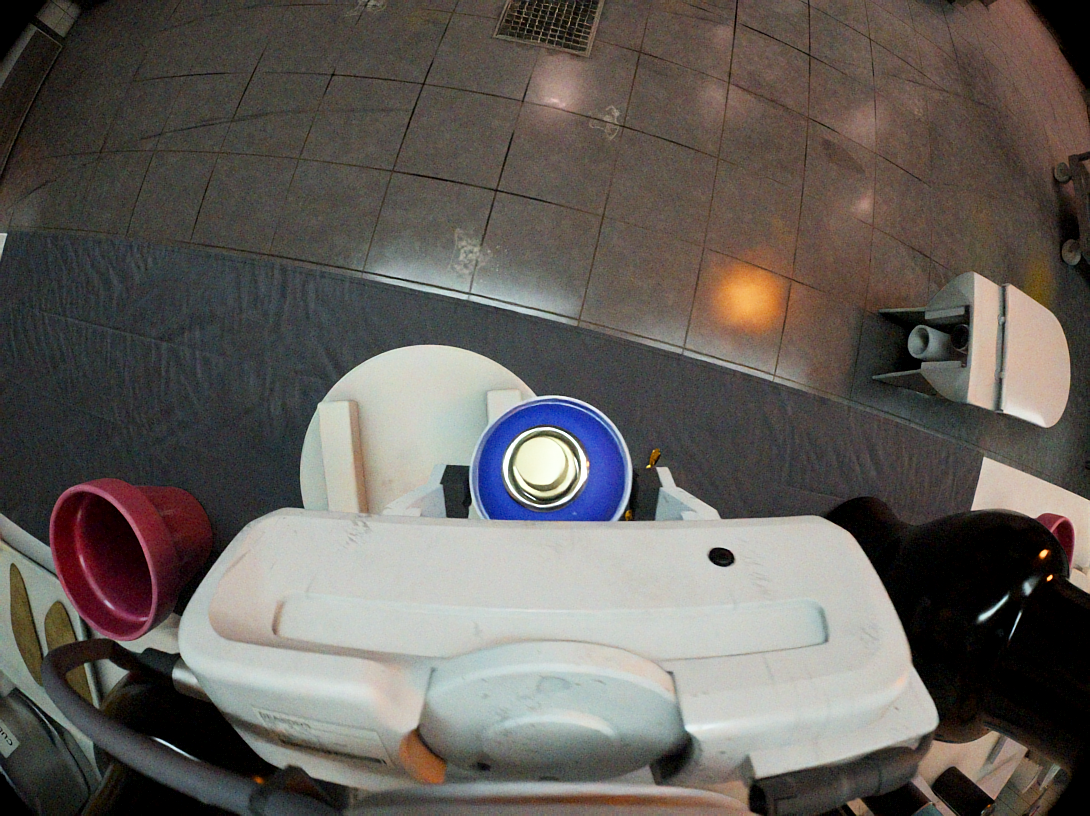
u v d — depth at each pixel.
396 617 0.110
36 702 0.375
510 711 0.089
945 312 1.017
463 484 0.177
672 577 0.120
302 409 0.405
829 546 0.127
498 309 0.411
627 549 0.131
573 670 0.082
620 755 0.098
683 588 0.117
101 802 0.126
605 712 0.088
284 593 0.111
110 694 0.199
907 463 0.451
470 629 0.108
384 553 0.128
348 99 1.154
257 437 0.404
